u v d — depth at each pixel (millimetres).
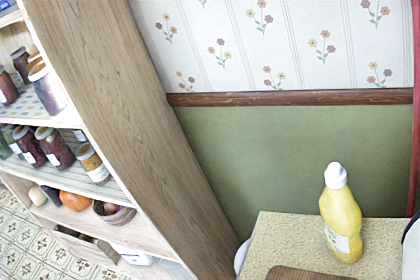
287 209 1258
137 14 903
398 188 1042
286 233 651
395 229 597
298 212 1253
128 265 1530
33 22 596
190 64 960
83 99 739
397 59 783
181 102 1044
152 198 967
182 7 854
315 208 1211
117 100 851
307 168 1090
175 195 1078
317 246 611
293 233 647
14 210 2172
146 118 961
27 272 1667
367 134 943
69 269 1674
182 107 1074
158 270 1486
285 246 627
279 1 778
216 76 961
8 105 964
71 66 704
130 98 899
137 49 926
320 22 783
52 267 1693
